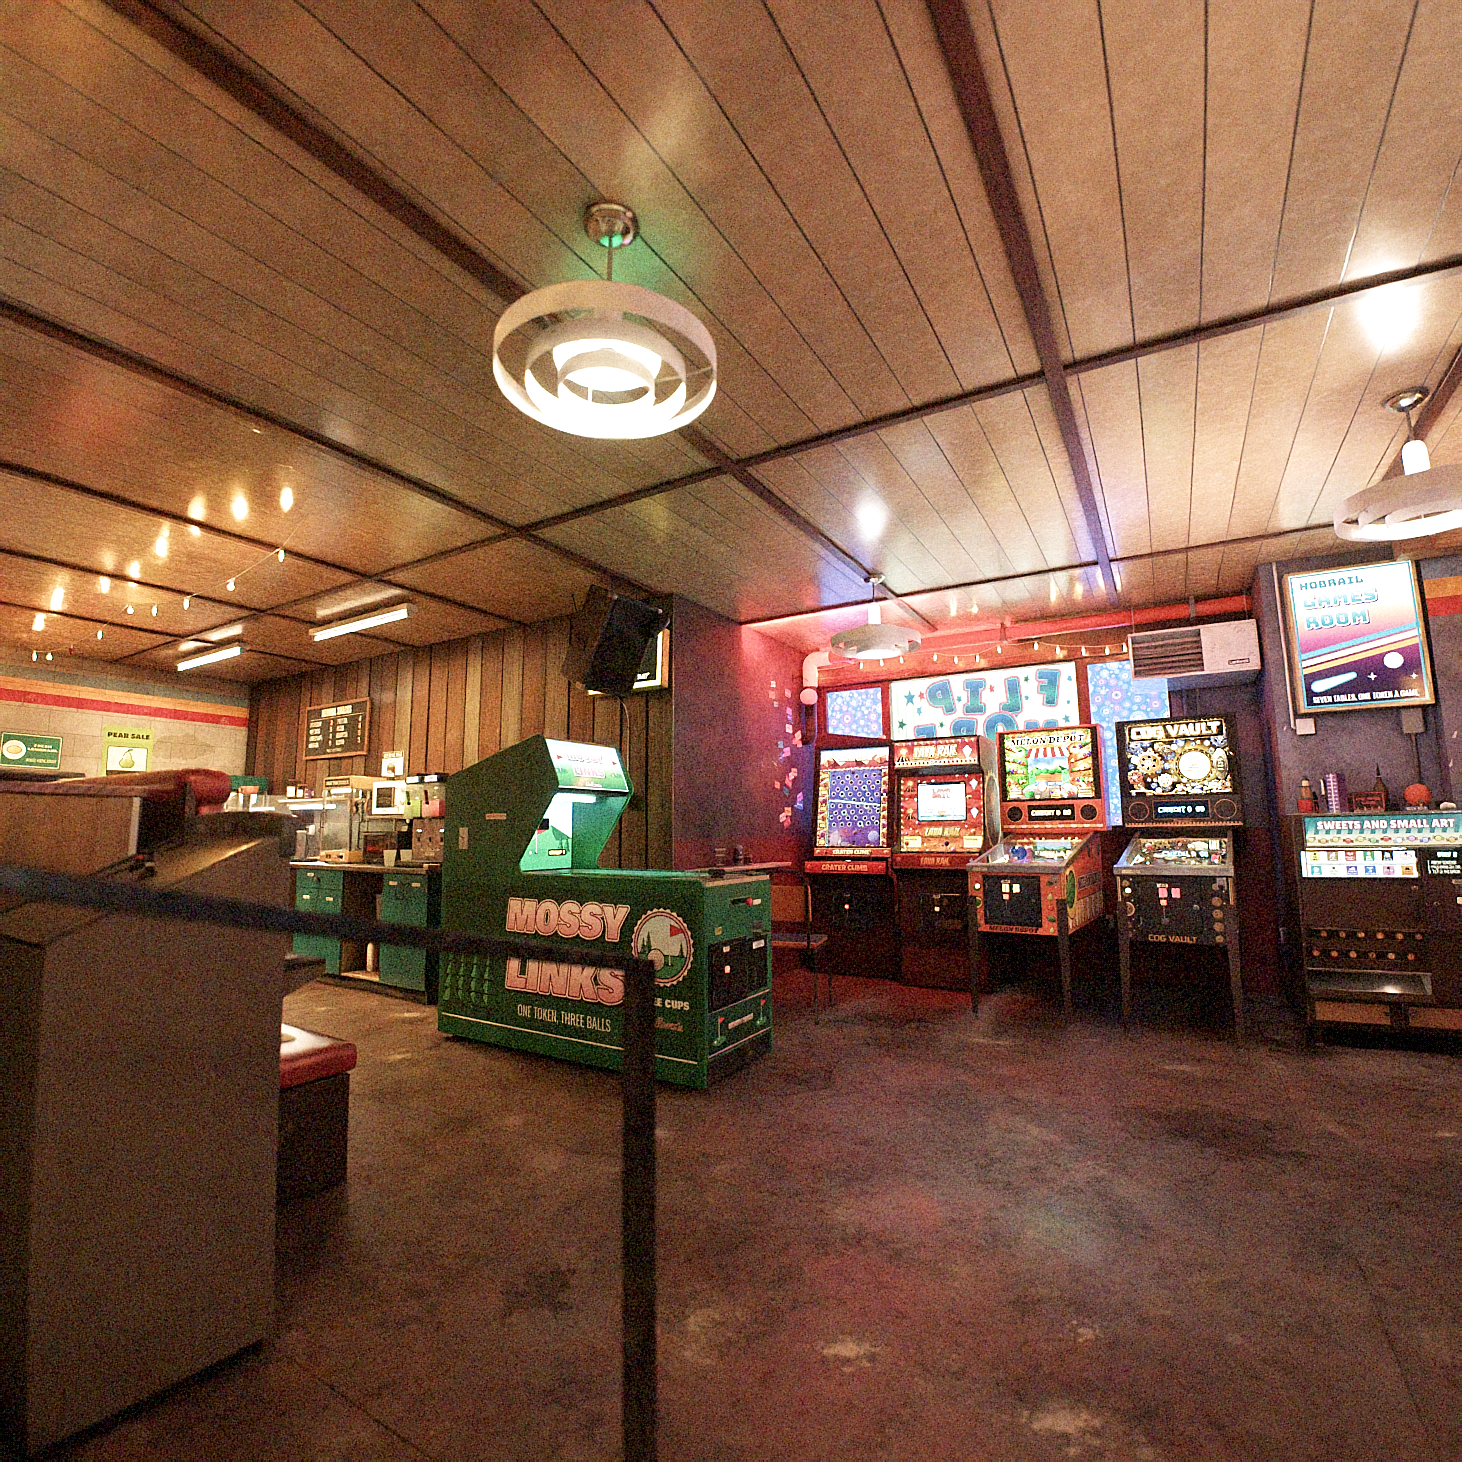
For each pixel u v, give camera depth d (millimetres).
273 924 654
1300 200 1787
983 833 5252
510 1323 1668
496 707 5758
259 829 1739
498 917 3939
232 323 2238
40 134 1555
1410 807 3588
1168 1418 1337
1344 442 2978
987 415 2832
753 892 3669
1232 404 2725
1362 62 1423
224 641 6081
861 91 1541
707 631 5315
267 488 3363
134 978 1413
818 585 4850
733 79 1515
